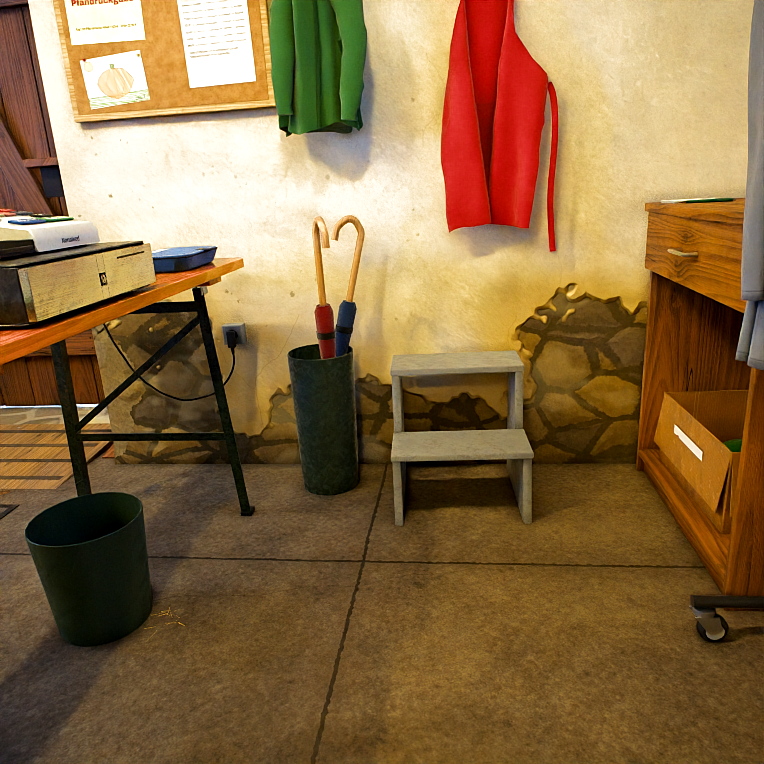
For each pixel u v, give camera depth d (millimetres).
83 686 1298
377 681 1267
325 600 1527
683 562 1590
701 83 1772
